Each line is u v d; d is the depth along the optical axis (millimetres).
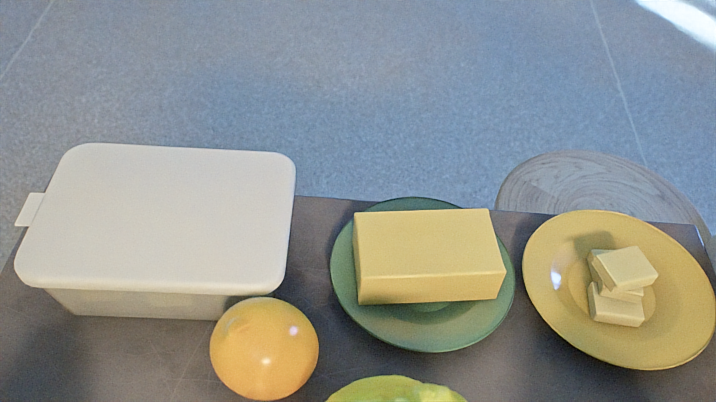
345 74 2098
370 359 453
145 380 435
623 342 455
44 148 1809
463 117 1985
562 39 2288
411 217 474
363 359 452
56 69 2039
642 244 515
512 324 477
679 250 509
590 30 2333
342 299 463
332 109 1980
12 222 1632
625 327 473
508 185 954
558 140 1936
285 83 2052
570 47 2258
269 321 380
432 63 2160
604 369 457
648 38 2315
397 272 441
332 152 1855
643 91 2112
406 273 441
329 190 1757
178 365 443
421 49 2210
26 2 2271
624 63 2209
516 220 545
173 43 2161
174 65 2084
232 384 381
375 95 2035
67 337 453
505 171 1838
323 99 2009
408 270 442
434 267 445
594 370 456
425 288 452
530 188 952
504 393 441
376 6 2373
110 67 2060
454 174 1820
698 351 450
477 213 480
